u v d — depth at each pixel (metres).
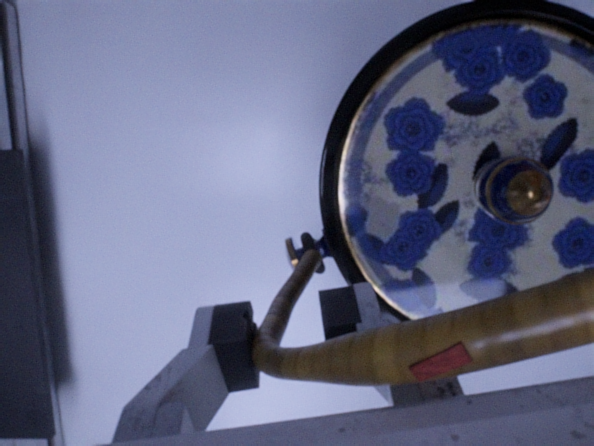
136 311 0.315
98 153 0.301
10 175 0.268
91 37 0.291
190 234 0.307
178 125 0.298
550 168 0.167
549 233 0.170
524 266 0.172
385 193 0.170
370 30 0.287
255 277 0.310
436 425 0.076
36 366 0.284
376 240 0.173
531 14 0.159
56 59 0.294
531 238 0.171
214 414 0.117
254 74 0.292
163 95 0.295
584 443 0.070
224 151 0.299
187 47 0.291
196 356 0.110
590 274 0.072
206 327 0.119
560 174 0.167
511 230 0.170
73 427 0.329
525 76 0.163
